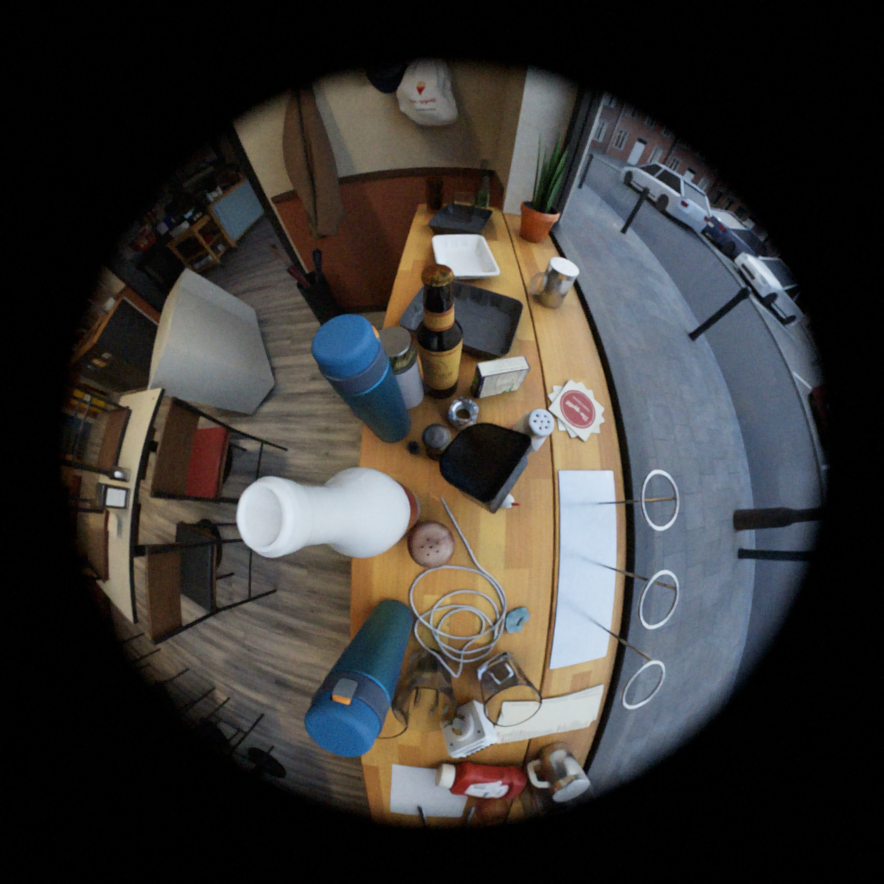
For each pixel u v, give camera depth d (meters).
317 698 0.102
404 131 0.481
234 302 1.333
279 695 0.843
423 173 0.679
